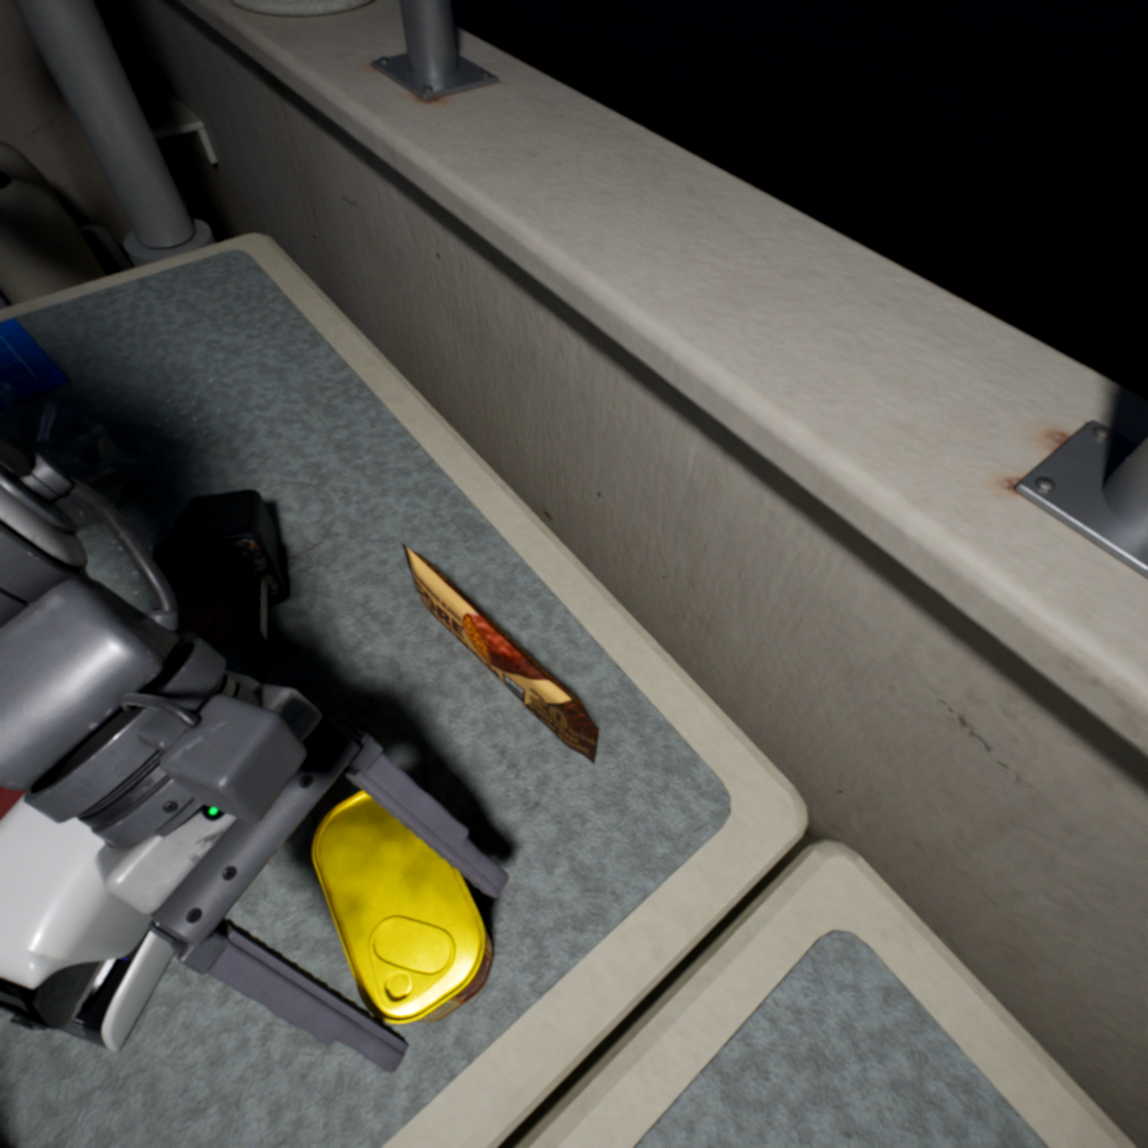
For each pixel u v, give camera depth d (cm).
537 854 40.0
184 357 66.1
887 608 44.8
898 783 53.3
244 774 17.4
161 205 89.5
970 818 48.5
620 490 66.2
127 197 87.6
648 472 60.4
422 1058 34.0
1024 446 39.7
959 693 43.4
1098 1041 49.2
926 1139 32.8
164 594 23.9
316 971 36.1
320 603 49.8
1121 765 36.4
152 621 23.2
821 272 50.3
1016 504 36.8
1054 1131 33.2
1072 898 44.3
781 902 39.1
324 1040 25.8
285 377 64.8
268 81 87.4
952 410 41.4
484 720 44.8
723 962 37.2
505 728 44.6
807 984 36.5
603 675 47.1
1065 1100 34.0
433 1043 34.4
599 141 62.4
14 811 31.1
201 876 22.9
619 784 42.6
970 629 40.1
